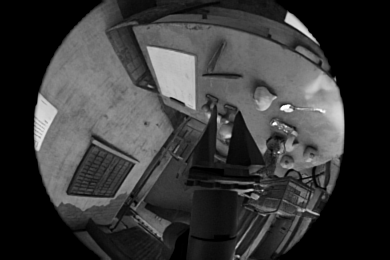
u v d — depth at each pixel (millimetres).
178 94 561
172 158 4293
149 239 2076
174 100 611
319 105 190
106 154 1189
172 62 394
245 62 255
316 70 142
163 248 137
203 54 305
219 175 111
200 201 118
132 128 1454
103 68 778
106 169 1242
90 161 1021
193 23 232
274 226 3959
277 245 2740
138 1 607
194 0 619
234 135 162
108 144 1195
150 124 1758
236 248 2399
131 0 551
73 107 683
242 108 402
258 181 113
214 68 312
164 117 2011
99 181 1211
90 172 1046
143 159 2001
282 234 3040
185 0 652
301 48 391
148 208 3307
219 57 279
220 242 85
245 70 275
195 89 461
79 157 881
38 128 407
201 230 98
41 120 424
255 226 2687
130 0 545
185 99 565
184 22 241
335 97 135
